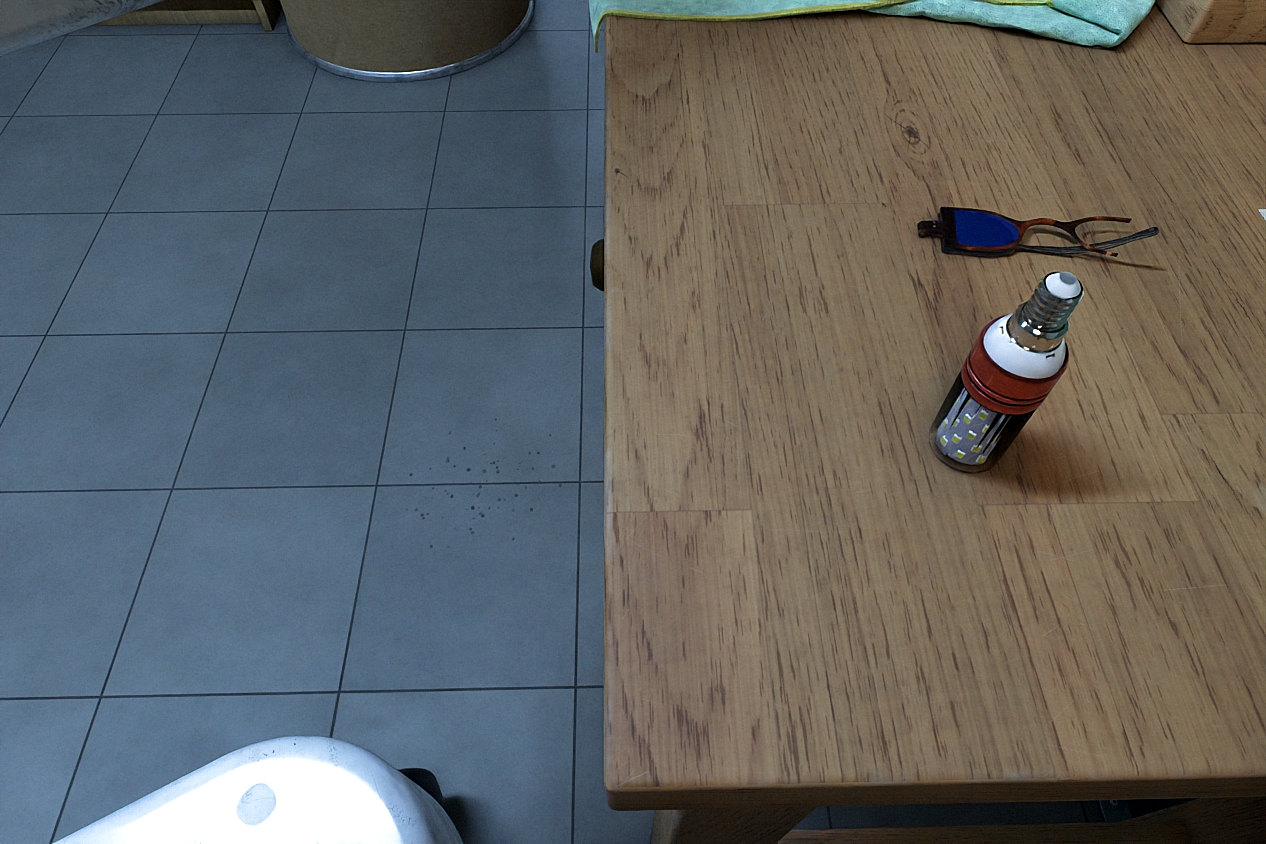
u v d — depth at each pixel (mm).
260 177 1583
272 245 1478
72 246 1476
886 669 286
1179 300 384
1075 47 502
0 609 1089
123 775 973
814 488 327
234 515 1169
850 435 341
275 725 1005
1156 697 280
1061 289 256
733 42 505
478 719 1009
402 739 996
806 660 287
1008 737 273
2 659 1051
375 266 1448
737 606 299
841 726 275
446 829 674
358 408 1275
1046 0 515
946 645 291
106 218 1518
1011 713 277
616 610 298
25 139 1648
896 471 331
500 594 1102
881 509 321
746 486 327
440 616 1084
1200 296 386
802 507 322
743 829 416
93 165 1603
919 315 379
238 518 1166
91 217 1519
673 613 297
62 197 1550
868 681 283
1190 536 315
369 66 1739
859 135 453
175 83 1756
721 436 341
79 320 1376
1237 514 320
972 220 406
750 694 281
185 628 1074
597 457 1224
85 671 1042
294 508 1175
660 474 330
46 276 1434
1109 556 310
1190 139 452
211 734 999
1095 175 435
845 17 521
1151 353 366
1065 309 258
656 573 306
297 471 1210
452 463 1218
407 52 1713
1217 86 480
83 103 1716
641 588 303
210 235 1492
